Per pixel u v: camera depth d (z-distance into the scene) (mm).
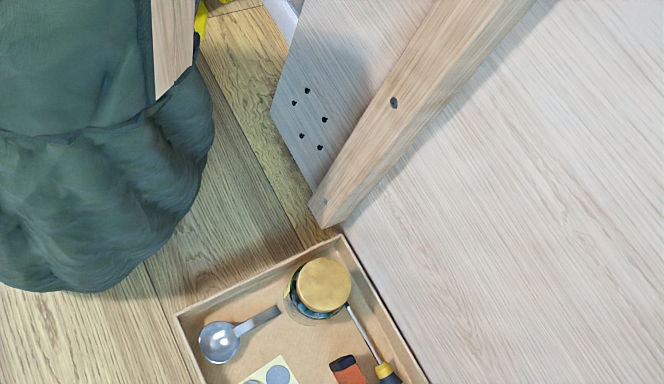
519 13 280
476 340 442
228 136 669
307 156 631
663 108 238
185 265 578
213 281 577
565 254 322
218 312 558
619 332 304
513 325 391
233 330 536
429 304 492
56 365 501
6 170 303
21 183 310
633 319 293
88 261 403
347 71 480
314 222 640
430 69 322
